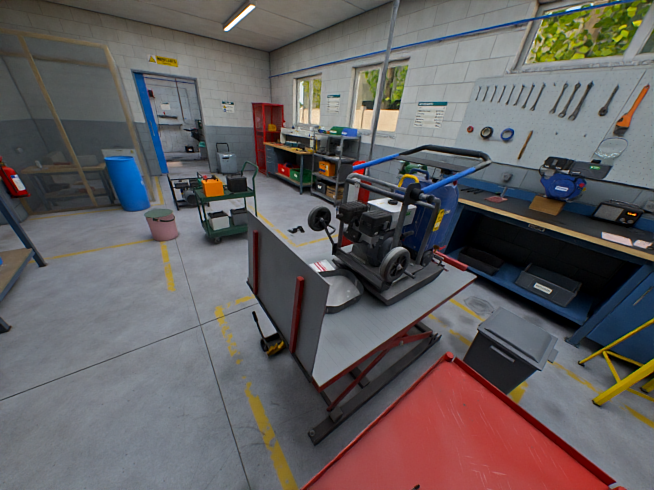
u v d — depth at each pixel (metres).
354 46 3.629
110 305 1.845
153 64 4.655
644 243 1.520
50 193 3.420
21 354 1.425
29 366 1.364
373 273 1.107
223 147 6.152
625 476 1.096
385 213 1.034
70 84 4.140
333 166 4.469
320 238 3.195
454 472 0.522
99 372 1.371
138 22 4.271
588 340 1.876
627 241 1.527
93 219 3.215
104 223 3.129
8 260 1.918
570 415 1.342
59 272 2.155
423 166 2.888
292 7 3.355
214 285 2.160
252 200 4.434
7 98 3.436
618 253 1.515
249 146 6.532
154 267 2.336
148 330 1.665
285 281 0.839
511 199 2.338
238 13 3.573
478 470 0.528
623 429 1.287
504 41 2.189
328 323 1.027
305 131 5.006
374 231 1.000
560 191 1.831
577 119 1.925
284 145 5.357
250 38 4.834
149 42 4.477
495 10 2.181
